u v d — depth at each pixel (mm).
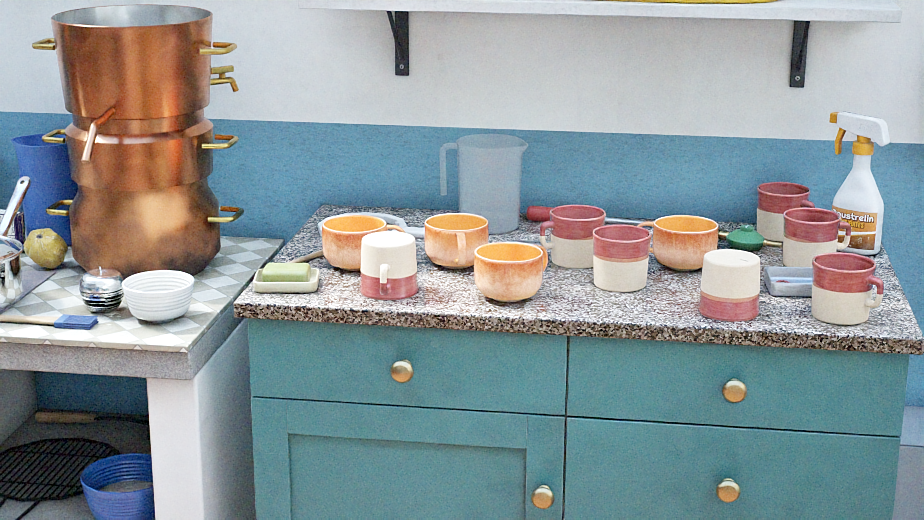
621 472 2145
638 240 2163
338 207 2636
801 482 2108
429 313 2101
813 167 2510
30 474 2590
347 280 2238
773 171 2522
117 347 2184
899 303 2144
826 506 2114
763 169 2524
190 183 2427
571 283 2227
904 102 2455
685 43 2480
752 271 2056
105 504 2346
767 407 2082
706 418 2101
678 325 2053
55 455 2665
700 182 2547
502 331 2092
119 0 2605
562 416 2136
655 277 2257
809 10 2238
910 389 2601
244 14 2579
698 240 2246
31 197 2598
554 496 2173
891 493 2093
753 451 2105
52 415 2793
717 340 2048
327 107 2607
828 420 2075
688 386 2091
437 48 2546
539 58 2524
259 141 2644
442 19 2529
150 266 2403
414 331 2128
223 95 2629
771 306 2129
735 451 2109
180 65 2340
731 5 2259
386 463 2207
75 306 2331
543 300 2152
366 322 2119
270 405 2198
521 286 2112
